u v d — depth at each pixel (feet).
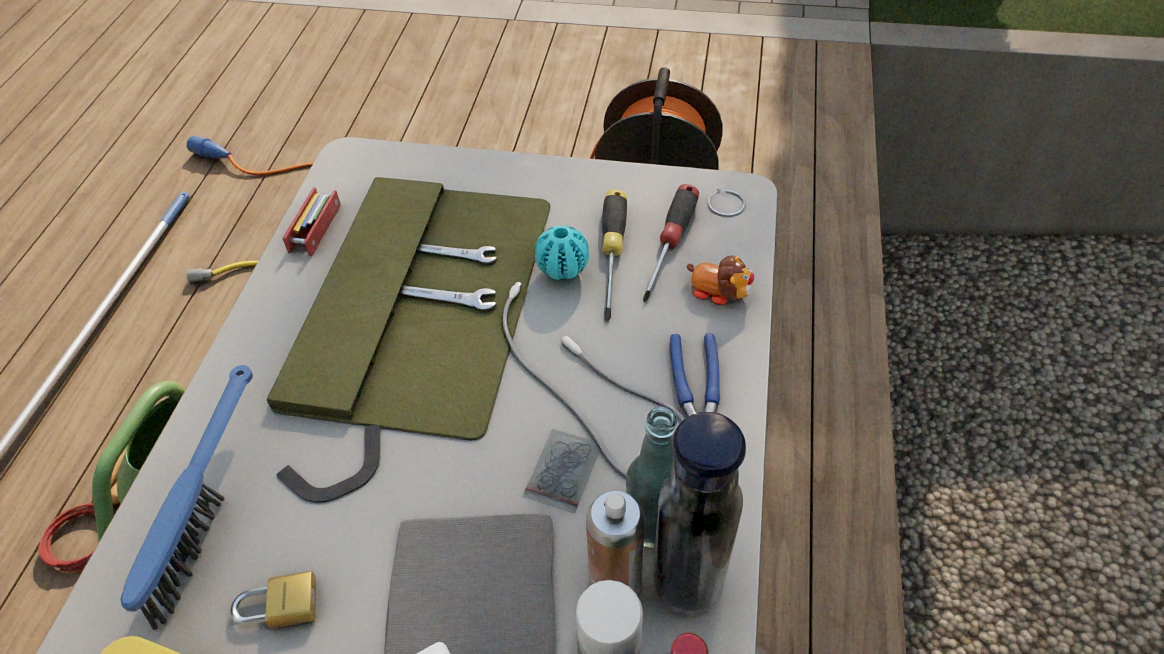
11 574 5.469
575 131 8.048
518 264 3.810
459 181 4.193
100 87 8.766
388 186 4.093
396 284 3.692
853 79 8.386
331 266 3.782
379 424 3.305
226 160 7.968
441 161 4.293
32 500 5.797
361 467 3.203
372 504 3.105
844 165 7.605
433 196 4.037
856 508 5.529
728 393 3.350
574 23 9.197
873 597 5.162
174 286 6.987
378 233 3.894
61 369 6.356
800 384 6.150
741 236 3.885
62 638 2.843
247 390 3.447
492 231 3.947
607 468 3.161
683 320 3.590
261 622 2.848
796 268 6.855
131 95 8.662
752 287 3.690
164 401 5.109
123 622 2.868
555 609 2.837
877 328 6.444
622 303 3.661
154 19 9.542
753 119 8.059
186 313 6.798
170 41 9.255
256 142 8.120
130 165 7.972
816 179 7.505
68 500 5.787
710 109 6.810
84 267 7.160
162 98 8.612
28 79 8.897
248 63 8.945
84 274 7.109
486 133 8.079
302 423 3.337
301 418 3.352
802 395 6.091
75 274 7.114
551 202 4.074
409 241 3.854
